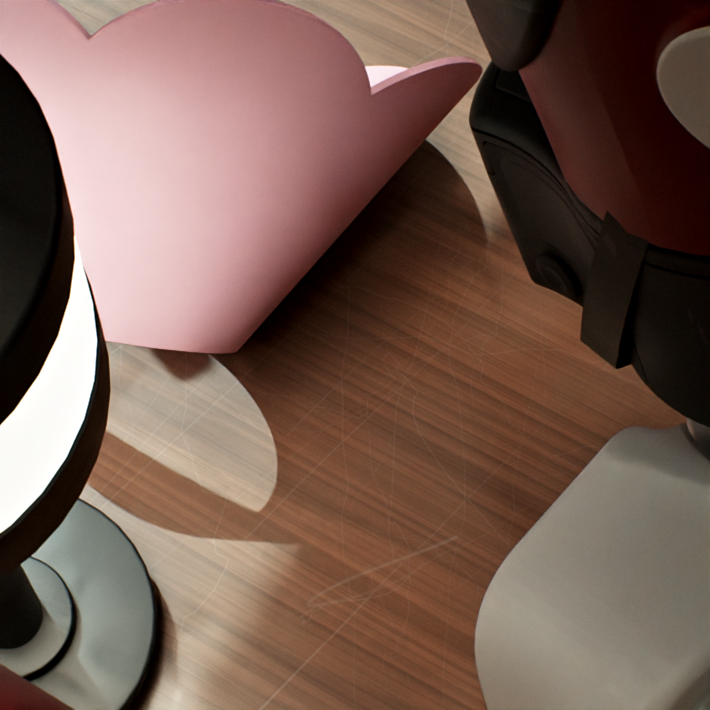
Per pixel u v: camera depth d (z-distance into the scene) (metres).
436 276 0.576
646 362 0.324
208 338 0.500
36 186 0.284
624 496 0.349
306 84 0.447
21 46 0.436
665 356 0.313
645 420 0.555
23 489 0.313
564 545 0.346
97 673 0.499
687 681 0.317
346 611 0.525
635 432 0.360
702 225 0.275
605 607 0.332
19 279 0.276
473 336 0.567
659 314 0.303
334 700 0.513
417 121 0.489
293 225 0.484
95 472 0.543
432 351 0.564
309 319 0.568
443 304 0.572
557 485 0.545
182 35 0.428
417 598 0.528
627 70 0.250
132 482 0.542
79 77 0.437
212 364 0.561
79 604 0.508
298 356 0.562
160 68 0.434
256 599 0.526
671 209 0.275
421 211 0.587
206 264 0.478
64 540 0.517
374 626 0.524
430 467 0.547
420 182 0.592
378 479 0.544
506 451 0.549
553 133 0.287
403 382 0.559
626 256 0.295
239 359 0.562
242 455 0.547
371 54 0.615
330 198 0.487
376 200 0.589
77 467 0.332
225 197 0.464
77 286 0.308
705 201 0.269
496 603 0.346
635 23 0.241
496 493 0.543
